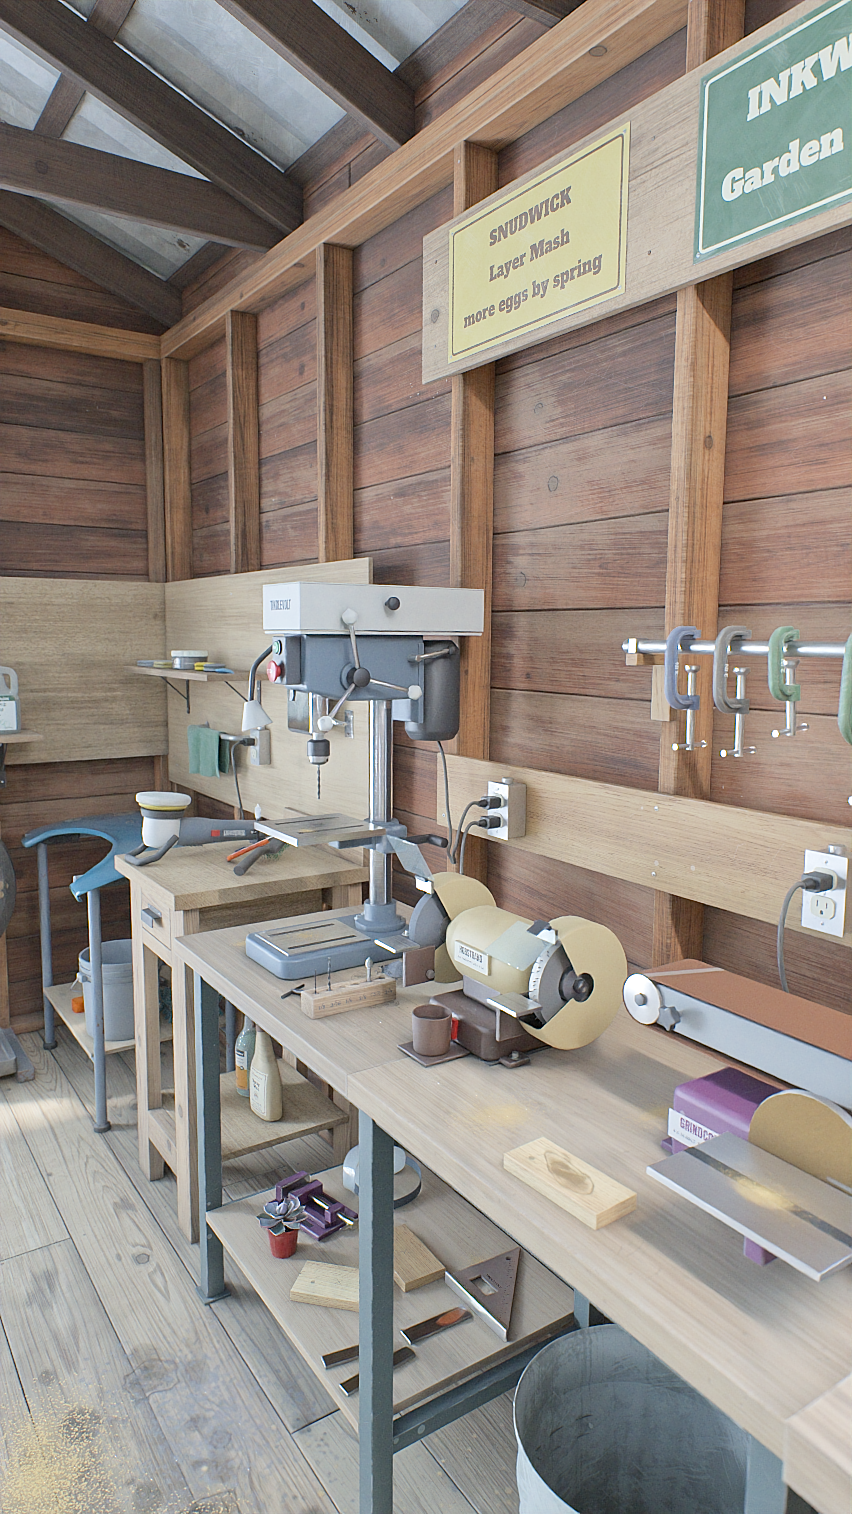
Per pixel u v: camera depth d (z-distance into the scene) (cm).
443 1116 125.9
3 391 323.8
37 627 328.3
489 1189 109.7
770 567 147.3
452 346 193.5
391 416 234.4
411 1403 154.0
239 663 297.5
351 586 174.6
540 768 195.8
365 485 246.8
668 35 156.4
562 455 184.6
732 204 136.0
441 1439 170.3
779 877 136.7
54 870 350.1
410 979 155.9
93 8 225.3
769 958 151.8
